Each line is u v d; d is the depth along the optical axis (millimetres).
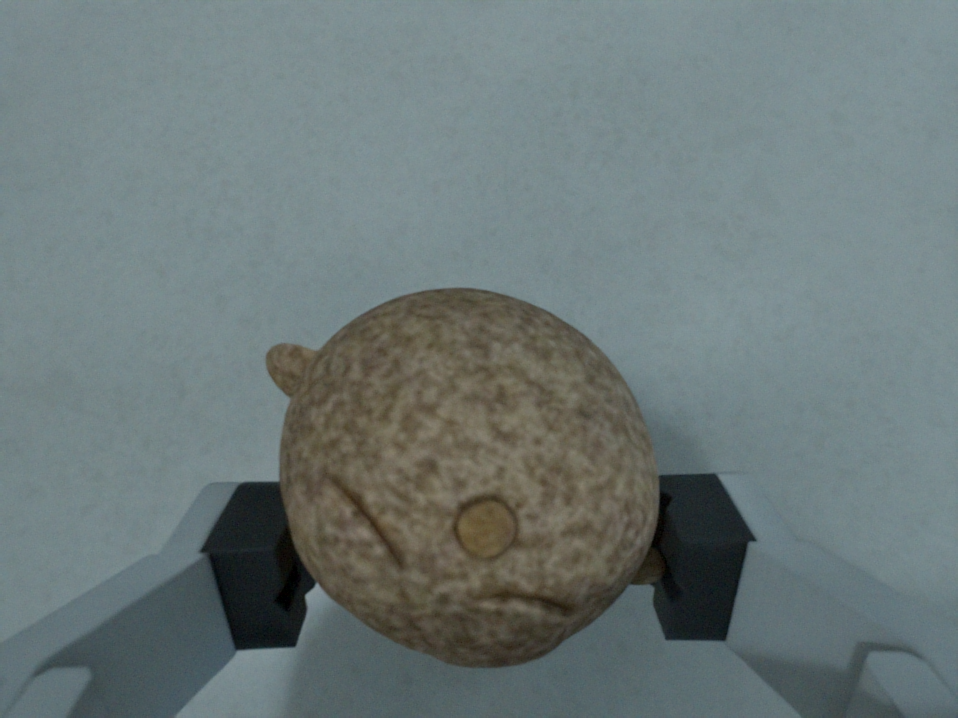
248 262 199
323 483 64
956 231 188
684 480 87
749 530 77
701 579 78
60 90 222
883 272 186
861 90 203
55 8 232
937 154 195
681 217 194
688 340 183
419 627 64
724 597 80
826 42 209
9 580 176
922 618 63
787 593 72
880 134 198
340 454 63
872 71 205
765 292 186
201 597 76
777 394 177
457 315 68
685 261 190
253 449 182
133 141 214
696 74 208
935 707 54
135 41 226
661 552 88
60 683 58
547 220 197
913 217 190
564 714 158
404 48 218
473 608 62
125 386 190
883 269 186
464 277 193
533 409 63
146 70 222
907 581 162
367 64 217
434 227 198
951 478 169
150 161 211
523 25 218
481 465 60
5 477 184
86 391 190
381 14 223
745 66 208
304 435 67
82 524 179
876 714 57
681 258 191
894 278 185
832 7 212
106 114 218
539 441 62
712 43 211
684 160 200
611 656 161
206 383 188
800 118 201
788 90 204
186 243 202
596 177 200
